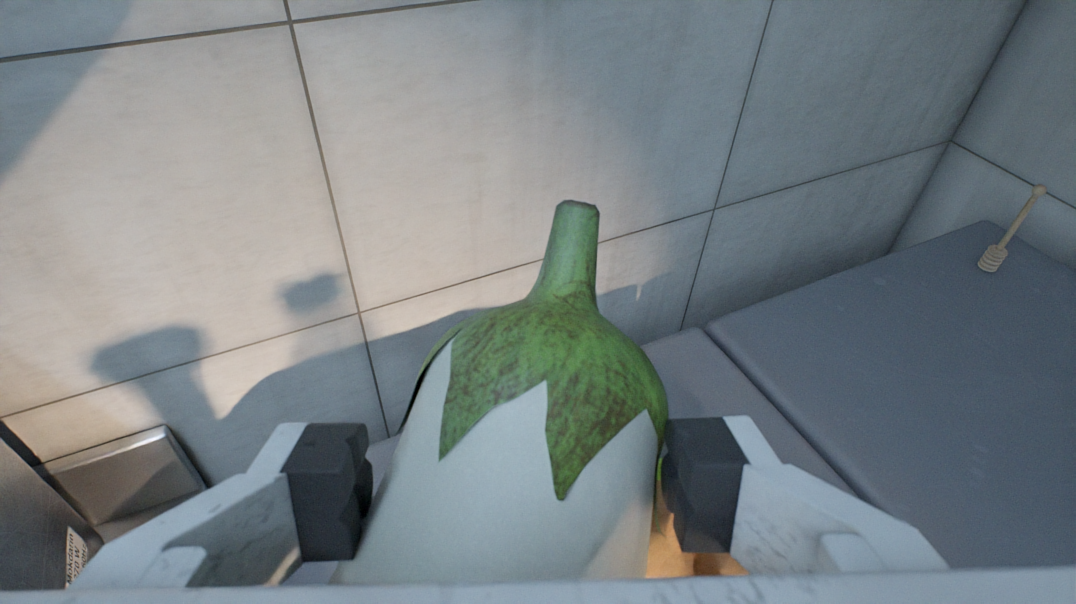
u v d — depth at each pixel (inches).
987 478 20.10
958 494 19.64
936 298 26.38
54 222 15.36
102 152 14.84
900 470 20.21
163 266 17.40
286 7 14.62
